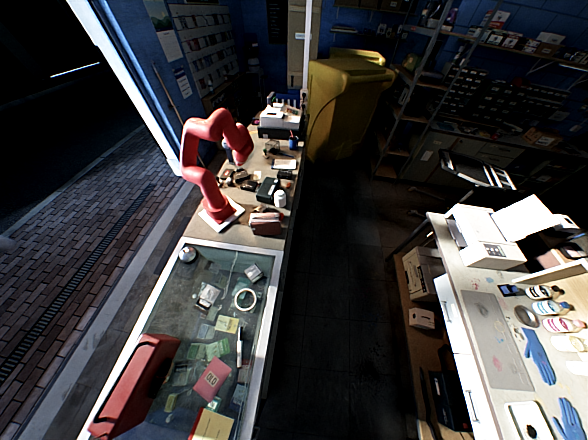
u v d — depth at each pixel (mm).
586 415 556
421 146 2055
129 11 1169
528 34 1382
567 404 571
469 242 927
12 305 1350
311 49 1937
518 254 837
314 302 1560
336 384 1205
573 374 636
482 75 1593
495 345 706
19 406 991
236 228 896
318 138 2293
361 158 2890
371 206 2263
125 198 2187
